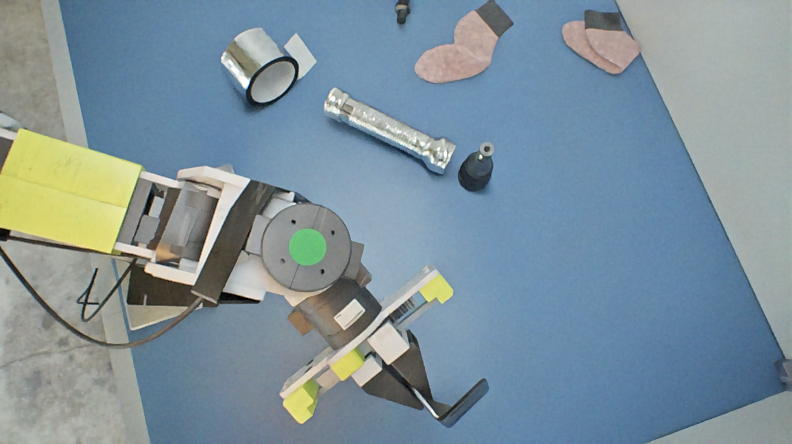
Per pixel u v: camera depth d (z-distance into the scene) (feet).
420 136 2.165
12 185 0.981
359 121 2.181
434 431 2.056
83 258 5.209
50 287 5.146
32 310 5.097
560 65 2.402
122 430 4.852
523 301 2.166
